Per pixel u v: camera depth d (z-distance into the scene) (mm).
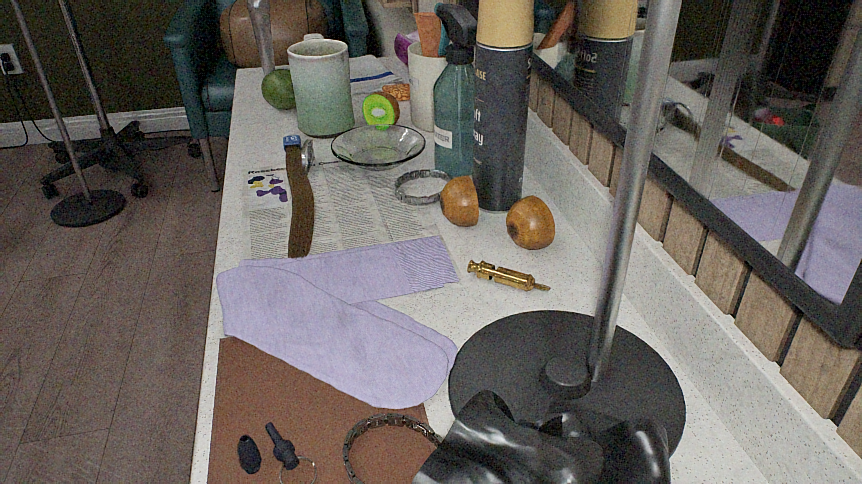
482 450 332
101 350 1685
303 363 510
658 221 528
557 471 328
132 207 2317
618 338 520
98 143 2514
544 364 492
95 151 2459
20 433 1457
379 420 455
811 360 379
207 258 2038
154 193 2404
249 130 916
